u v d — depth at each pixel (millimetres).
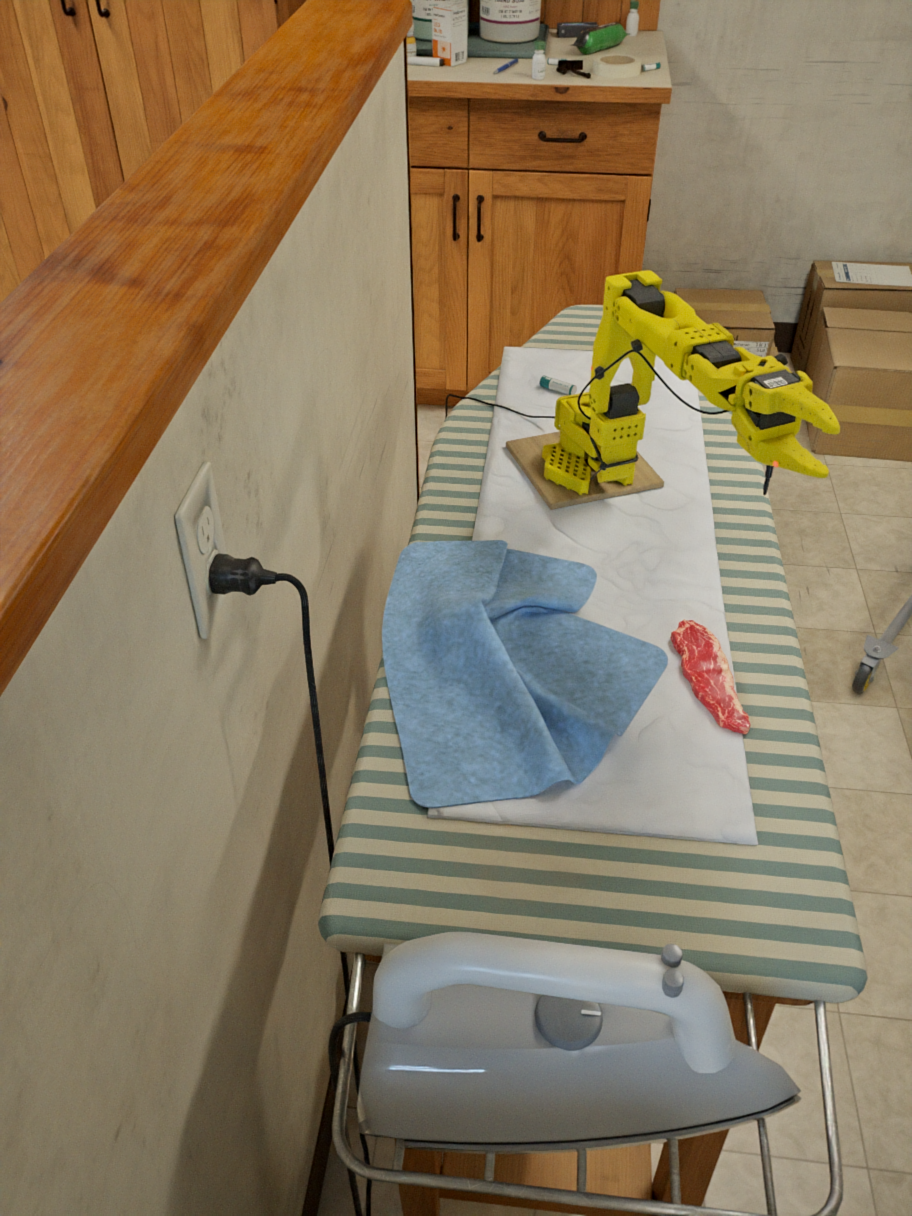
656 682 957
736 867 810
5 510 532
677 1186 653
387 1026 649
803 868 810
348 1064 710
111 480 576
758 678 968
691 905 784
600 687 951
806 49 2803
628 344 1047
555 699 905
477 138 2535
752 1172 1475
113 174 2730
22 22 2521
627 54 2618
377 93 1314
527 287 2769
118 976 670
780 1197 1452
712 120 2937
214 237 807
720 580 1075
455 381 2959
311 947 1279
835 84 2848
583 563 1089
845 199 3034
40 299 722
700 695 936
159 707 706
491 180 2594
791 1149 1499
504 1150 660
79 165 2725
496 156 2557
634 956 615
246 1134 1029
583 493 1175
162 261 772
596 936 764
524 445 1252
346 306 1216
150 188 888
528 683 920
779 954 754
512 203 2633
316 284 1064
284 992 1149
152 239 804
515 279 2759
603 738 881
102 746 618
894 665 2252
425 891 793
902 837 1910
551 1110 642
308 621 799
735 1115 671
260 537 923
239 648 883
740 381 834
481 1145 663
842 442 2854
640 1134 668
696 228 3130
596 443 1149
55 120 2659
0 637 470
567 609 1027
